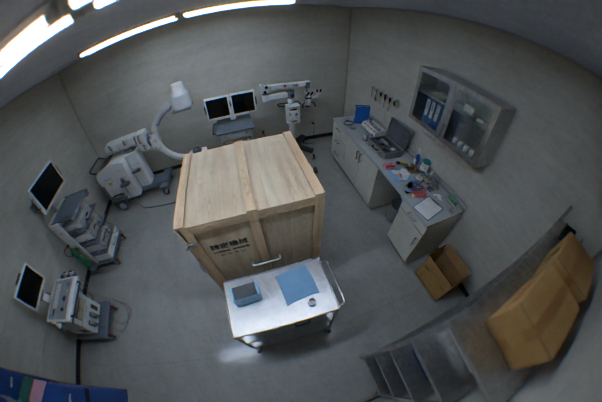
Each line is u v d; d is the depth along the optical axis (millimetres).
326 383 1718
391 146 2795
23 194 1287
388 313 2195
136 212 3251
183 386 1599
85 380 1315
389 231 2736
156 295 2292
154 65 2567
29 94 1233
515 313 488
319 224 1719
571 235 614
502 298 683
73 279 1462
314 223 1689
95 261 2279
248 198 1438
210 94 3297
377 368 1687
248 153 1831
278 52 3141
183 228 1290
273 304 1503
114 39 1315
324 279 1638
